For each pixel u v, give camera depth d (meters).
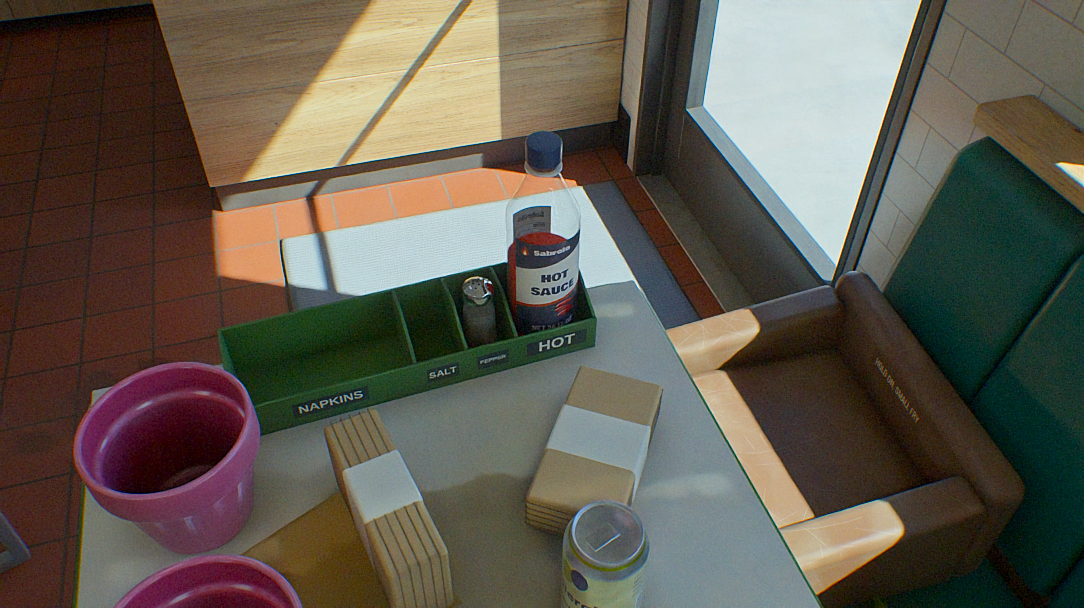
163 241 2.254
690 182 2.304
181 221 2.313
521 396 0.918
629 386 0.860
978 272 1.064
